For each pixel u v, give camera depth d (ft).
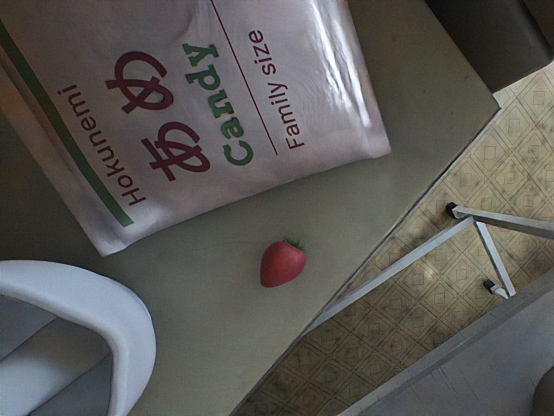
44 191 0.424
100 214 0.381
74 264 0.456
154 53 0.322
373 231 0.547
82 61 0.314
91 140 0.336
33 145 0.362
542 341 1.538
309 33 0.375
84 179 0.357
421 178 0.541
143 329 0.403
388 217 0.546
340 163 0.454
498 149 3.520
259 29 0.346
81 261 0.457
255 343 0.552
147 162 0.348
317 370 3.748
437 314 3.926
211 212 0.479
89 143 0.337
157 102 0.331
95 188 0.360
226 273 0.509
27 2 0.297
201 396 0.556
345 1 0.413
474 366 1.481
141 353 0.394
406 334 3.900
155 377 0.528
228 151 0.365
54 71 0.316
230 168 0.377
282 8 0.354
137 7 0.308
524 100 3.436
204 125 0.347
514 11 0.477
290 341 0.568
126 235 0.398
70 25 0.303
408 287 3.729
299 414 3.855
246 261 0.511
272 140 0.378
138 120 0.332
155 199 0.371
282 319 0.552
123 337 0.352
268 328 0.550
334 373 3.813
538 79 3.409
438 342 4.046
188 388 0.546
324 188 0.508
